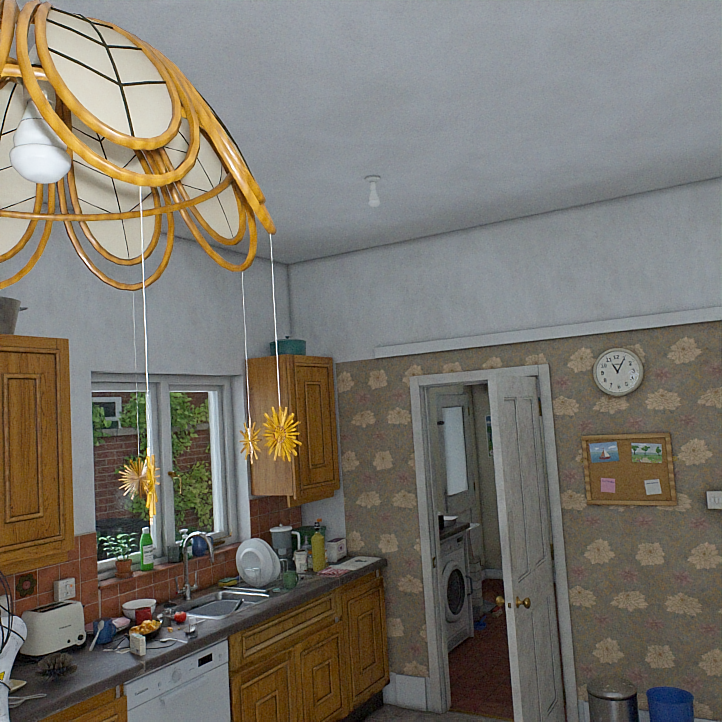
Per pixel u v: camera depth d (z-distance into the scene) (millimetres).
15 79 777
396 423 4546
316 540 4279
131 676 2750
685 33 2173
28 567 2814
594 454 3896
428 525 4392
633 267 3845
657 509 3732
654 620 3717
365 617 4298
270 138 2776
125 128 548
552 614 3902
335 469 4693
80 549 3359
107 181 898
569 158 3219
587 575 3901
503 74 2366
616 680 3655
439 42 2134
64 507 2923
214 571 4111
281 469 4355
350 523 4691
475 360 4288
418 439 4445
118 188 902
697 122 2890
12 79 775
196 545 4052
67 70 547
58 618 2958
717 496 3571
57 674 2643
